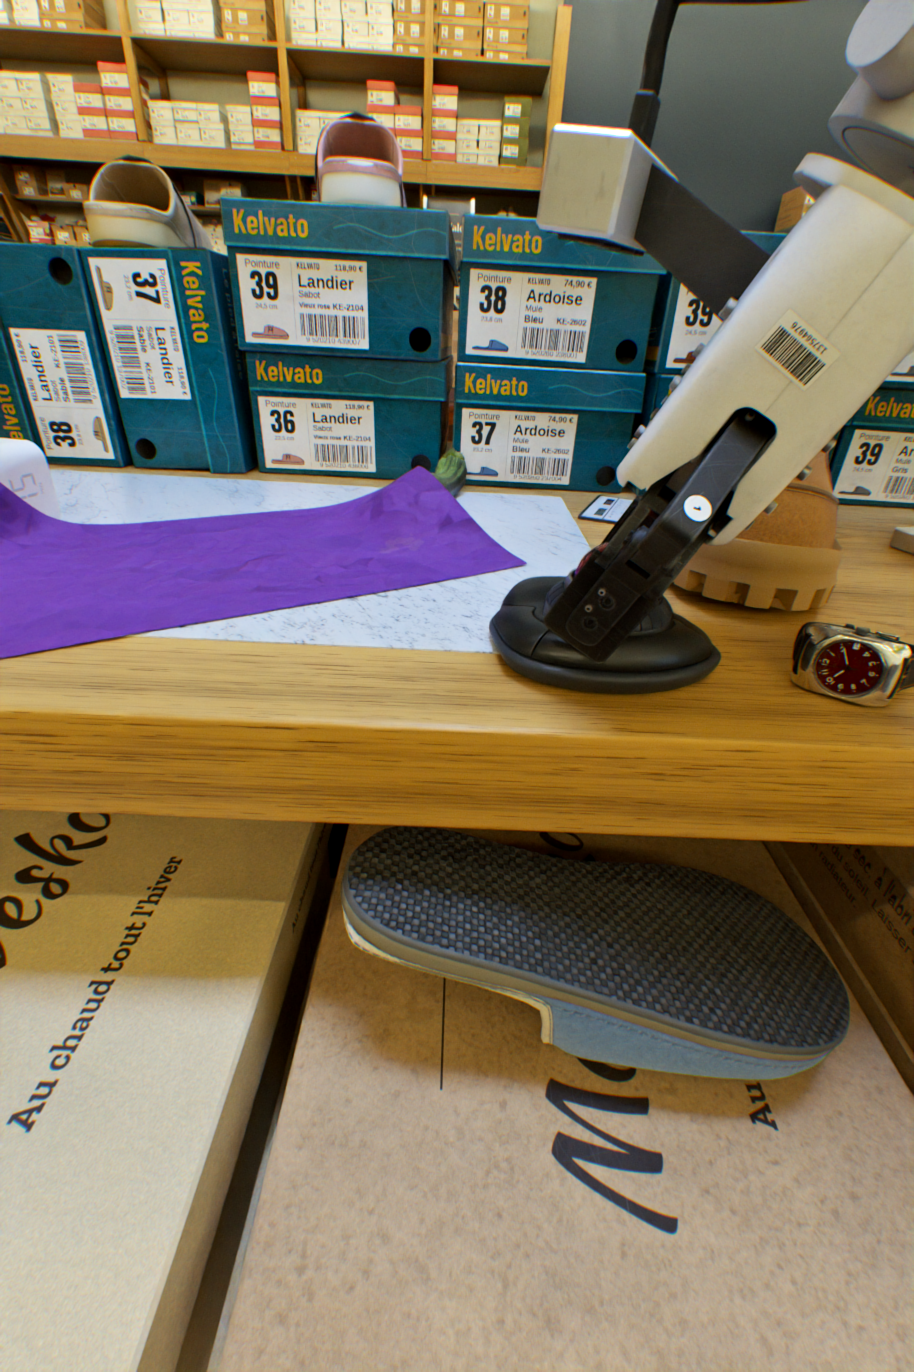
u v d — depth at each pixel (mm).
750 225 4657
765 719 256
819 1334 226
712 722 252
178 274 541
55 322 561
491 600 356
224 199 514
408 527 449
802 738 245
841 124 173
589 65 4215
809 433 177
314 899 452
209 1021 301
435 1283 233
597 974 270
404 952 261
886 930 340
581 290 555
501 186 4585
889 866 333
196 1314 260
